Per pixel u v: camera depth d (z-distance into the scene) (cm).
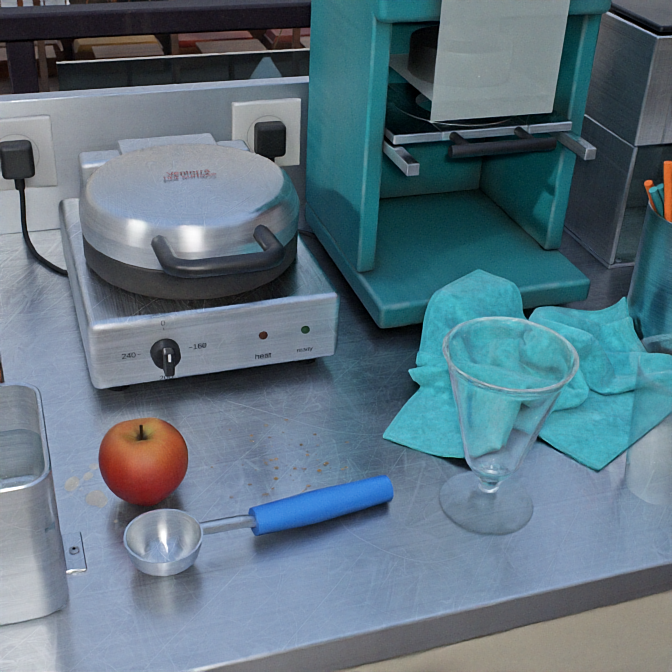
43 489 63.9
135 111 114.9
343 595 72.3
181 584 72.5
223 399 91.9
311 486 82.2
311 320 92.6
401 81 113.8
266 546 76.2
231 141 109.1
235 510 79.4
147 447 75.6
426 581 73.8
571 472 85.2
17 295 106.0
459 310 100.9
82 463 83.4
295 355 94.1
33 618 68.8
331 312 92.8
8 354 96.6
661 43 103.0
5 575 65.9
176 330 88.6
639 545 78.0
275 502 76.4
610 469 85.8
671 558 76.9
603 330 102.5
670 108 107.7
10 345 97.9
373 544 76.9
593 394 94.7
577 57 99.9
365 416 90.7
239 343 91.4
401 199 121.2
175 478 76.8
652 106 106.8
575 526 79.5
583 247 121.4
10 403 72.7
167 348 87.3
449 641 73.1
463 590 73.2
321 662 69.8
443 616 71.4
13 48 145.6
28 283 108.3
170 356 86.6
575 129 104.0
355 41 96.1
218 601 71.3
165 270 81.8
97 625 69.0
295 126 121.2
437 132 97.5
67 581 70.5
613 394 94.8
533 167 111.2
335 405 91.9
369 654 71.0
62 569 68.7
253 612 70.6
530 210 113.1
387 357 99.0
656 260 95.4
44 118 111.2
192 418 89.3
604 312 105.6
